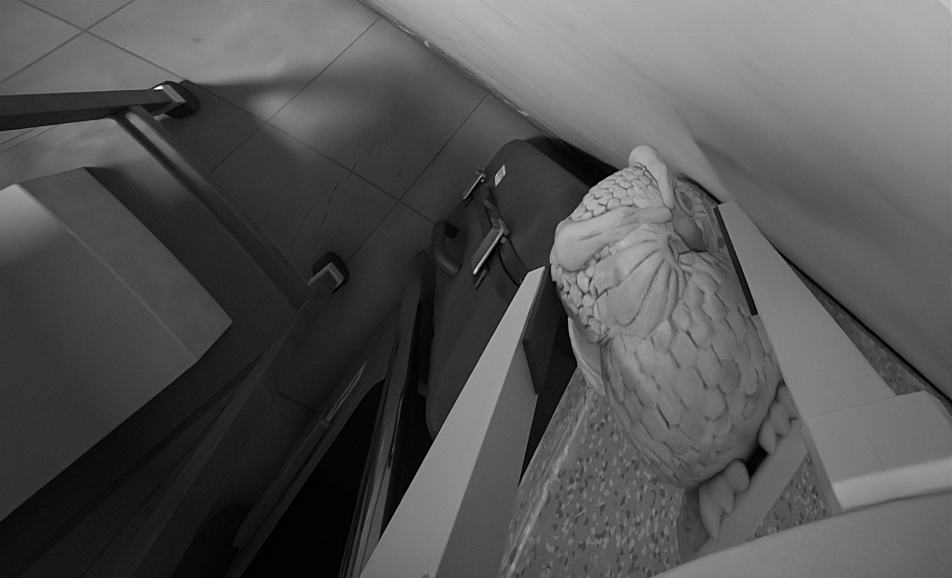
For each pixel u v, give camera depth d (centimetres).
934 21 7.2
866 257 21.1
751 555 7.0
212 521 91.1
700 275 15.2
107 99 76.1
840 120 11.7
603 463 29.3
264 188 99.0
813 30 9.1
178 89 94.8
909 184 12.4
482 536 10.6
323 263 95.4
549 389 50.6
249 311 78.8
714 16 11.1
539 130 116.1
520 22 26.3
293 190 100.3
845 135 12.3
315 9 106.2
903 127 10.2
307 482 94.5
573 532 28.4
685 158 29.6
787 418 14.5
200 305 74.8
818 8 8.5
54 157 75.3
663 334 14.1
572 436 28.9
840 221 19.1
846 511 7.7
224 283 78.4
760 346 14.9
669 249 15.2
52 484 72.2
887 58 8.5
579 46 22.4
